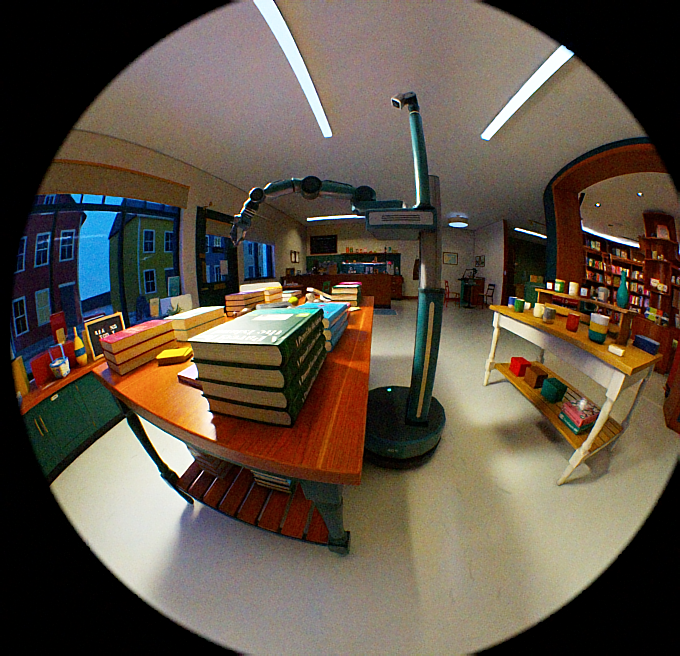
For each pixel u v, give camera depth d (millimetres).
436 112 1267
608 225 1896
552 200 1921
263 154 2068
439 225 691
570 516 283
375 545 489
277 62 563
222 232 2829
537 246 6304
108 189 622
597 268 2876
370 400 1140
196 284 2434
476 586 210
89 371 539
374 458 874
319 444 224
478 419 1196
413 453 819
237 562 319
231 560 318
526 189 2423
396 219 649
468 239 6694
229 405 252
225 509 438
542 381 1072
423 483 784
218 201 2566
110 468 378
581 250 1776
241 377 236
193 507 493
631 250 1842
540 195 2413
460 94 895
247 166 2296
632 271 1912
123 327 957
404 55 557
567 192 1613
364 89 1037
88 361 596
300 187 711
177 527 347
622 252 2104
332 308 616
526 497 528
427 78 792
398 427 908
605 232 2295
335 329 538
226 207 2811
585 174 979
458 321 4026
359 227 6993
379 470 891
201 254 2433
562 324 860
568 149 889
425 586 276
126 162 689
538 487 548
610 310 2924
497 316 1426
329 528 330
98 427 512
